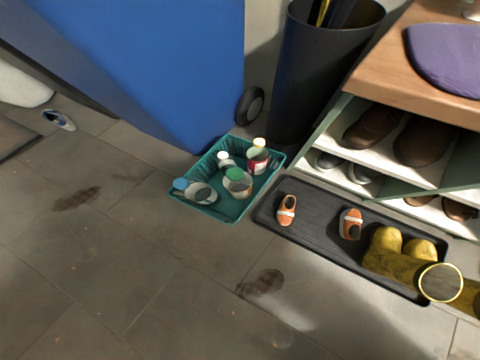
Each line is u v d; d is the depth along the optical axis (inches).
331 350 17.43
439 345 17.46
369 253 19.85
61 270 20.92
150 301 19.46
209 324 18.49
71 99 30.54
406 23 10.22
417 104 8.20
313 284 19.86
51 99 33.57
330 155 21.27
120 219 23.42
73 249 21.91
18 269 21.05
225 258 21.17
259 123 30.11
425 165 14.06
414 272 13.58
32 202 24.67
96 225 23.14
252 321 18.53
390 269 15.74
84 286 20.17
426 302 18.25
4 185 25.89
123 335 18.23
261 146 16.02
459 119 7.95
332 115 12.05
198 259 21.18
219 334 18.12
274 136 26.17
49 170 26.85
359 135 14.37
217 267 20.77
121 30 8.60
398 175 14.94
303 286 19.80
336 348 17.49
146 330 18.37
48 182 25.98
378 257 17.85
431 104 7.91
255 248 21.60
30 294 19.93
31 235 22.73
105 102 18.29
